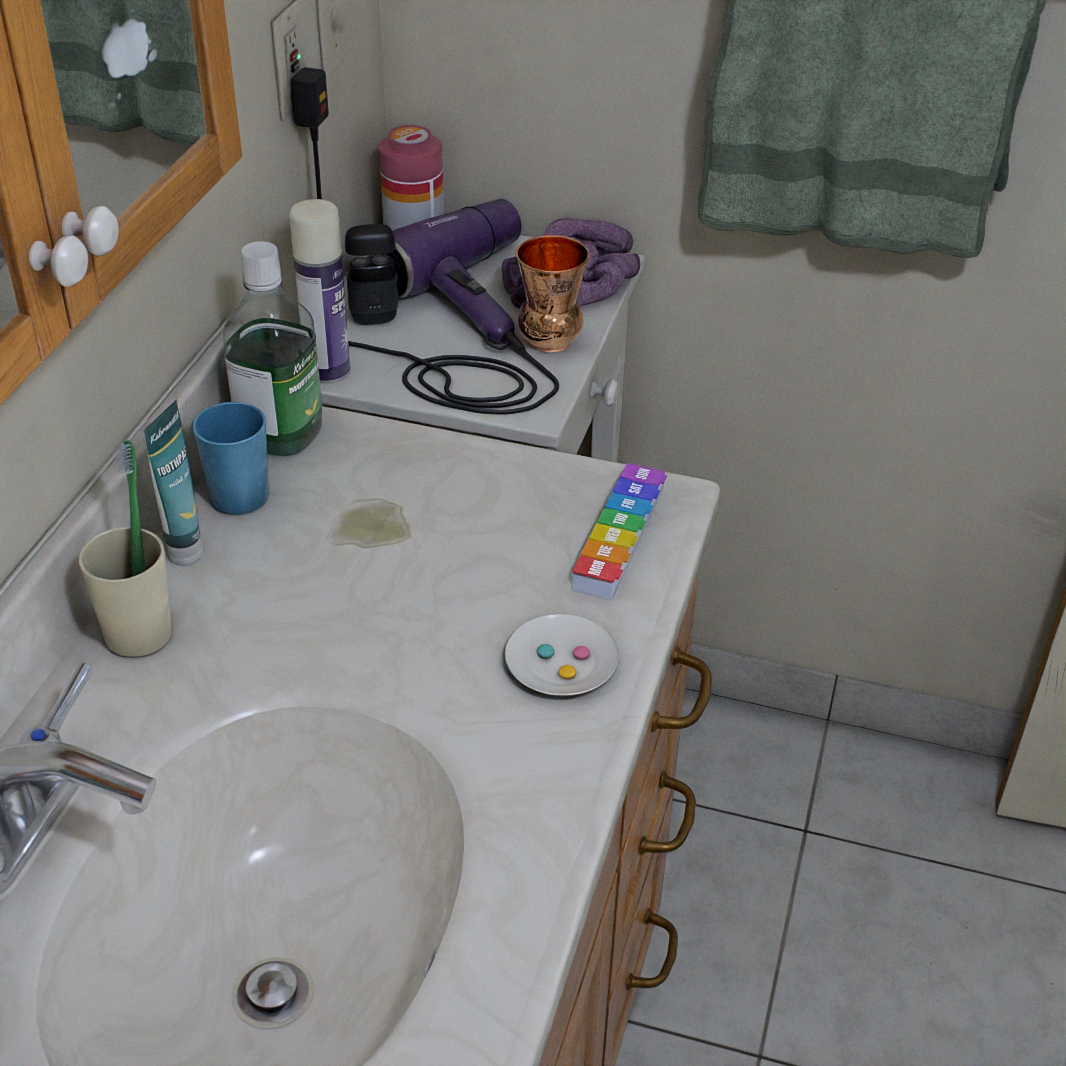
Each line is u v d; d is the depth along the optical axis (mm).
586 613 1444
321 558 1499
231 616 1434
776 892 2196
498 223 1950
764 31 1702
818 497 2187
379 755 1361
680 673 1661
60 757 1151
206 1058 1244
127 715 1337
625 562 1465
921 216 1783
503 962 1151
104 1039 1216
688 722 1490
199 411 1585
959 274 1907
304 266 1665
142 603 1348
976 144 1707
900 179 1764
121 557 1392
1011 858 2248
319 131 1802
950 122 1707
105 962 1248
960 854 2252
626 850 1487
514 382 1769
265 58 1623
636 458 2238
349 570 1486
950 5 1625
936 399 2029
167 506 1436
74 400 1382
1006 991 2076
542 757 1306
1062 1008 2057
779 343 2045
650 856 1745
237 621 1429
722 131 1781
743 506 2237
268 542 1516
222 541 1516
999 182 1756
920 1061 1994
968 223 1771
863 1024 2035
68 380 1365
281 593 1460
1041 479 2060
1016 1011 2053
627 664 1393
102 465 1456
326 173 1848
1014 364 1963
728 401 2128
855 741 2419
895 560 2218
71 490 1409
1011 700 2322
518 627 1428
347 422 1671
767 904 2179
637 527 1502
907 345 1991
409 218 1953
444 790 1307
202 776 1342
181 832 1336
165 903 1320
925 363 2000
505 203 1976
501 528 1538
